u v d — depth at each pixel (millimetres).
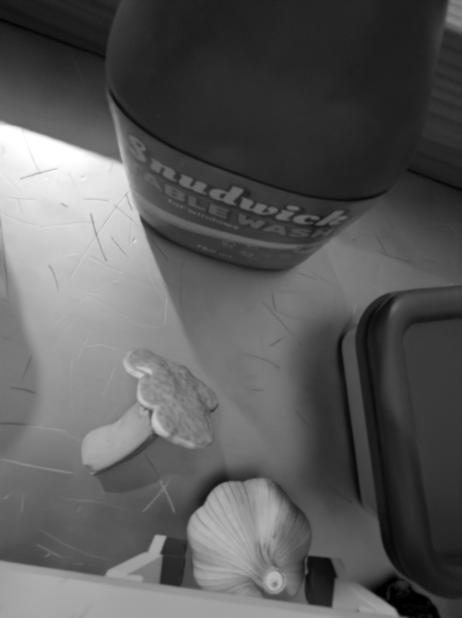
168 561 158
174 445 205
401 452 155
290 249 178
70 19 207
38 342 204
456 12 154
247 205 140
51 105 221
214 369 213
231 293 220
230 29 83
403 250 237
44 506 194
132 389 206
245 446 210
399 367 159
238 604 120
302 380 218
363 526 212
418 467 156
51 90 222
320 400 218
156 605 116
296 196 126
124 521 197
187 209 161
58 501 195
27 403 199
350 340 207
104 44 218
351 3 70
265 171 117
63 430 200
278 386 216
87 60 227
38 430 198
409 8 72
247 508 170
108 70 115
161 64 98
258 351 217
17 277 207
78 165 219
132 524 198
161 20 90
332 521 210
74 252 212
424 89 95
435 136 210
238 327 218
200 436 168
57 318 206
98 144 222
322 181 117
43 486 195
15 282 206
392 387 158
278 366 218
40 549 191
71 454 199
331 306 226
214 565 164
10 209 211
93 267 212
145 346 210
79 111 223
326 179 116
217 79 95
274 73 89
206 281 219
